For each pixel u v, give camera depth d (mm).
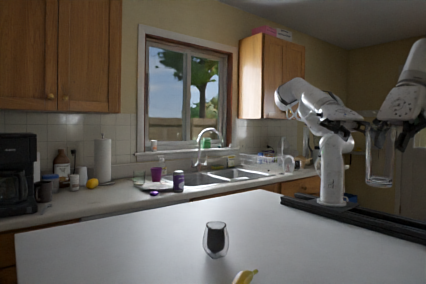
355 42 3670
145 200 1439
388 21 2905
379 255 829
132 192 1578
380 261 791
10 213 1107
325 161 1209
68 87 1475
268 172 2326
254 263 778
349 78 4027
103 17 1584
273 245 898
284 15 2818
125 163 2018
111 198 1441
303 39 3347
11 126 1582
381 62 3680
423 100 656
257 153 2890
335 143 1176
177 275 709
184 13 2294
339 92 3921
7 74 1310
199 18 2389
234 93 2655
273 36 2533
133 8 2020
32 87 1377
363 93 3871
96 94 1574
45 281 664
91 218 1298
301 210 1277
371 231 1022
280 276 711
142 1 2062
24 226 1106
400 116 669
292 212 1247
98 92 1580
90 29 1542
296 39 3259
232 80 2645
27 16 1353
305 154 2746
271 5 2586
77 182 1592
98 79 1578
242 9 2689
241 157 2709
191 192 1620
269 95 2501
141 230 1008
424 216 3303
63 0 1445
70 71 1485
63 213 1198
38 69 1391
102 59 1588
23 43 1346
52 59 1423
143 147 2097
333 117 793
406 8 2570
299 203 1284
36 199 1283
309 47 3430
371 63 3782
